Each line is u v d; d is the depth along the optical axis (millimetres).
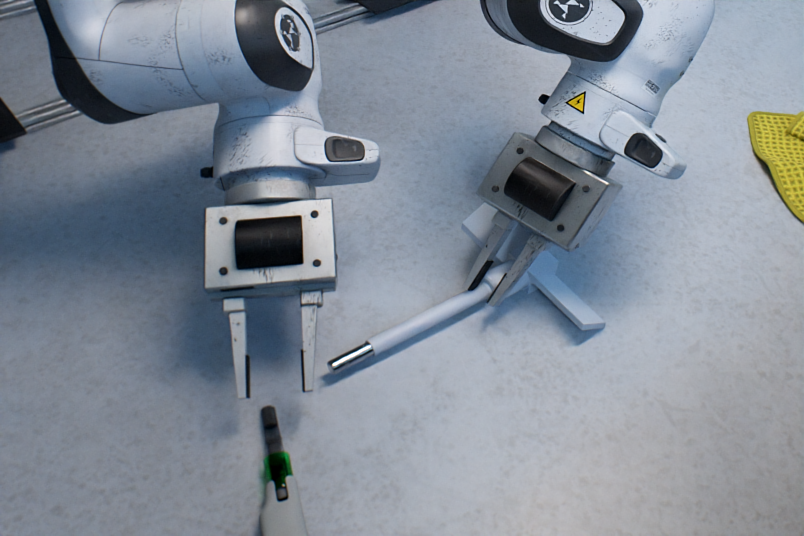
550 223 757
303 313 681
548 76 1123
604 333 795
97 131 932
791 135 1074
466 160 969
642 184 972
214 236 682
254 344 738
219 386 700
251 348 734
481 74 1108
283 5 698
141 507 611
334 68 1080
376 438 680
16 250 786
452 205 908
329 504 632
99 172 882
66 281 765
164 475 633
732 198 971
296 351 738
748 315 832
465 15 1220
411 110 1031
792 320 834
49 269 774
